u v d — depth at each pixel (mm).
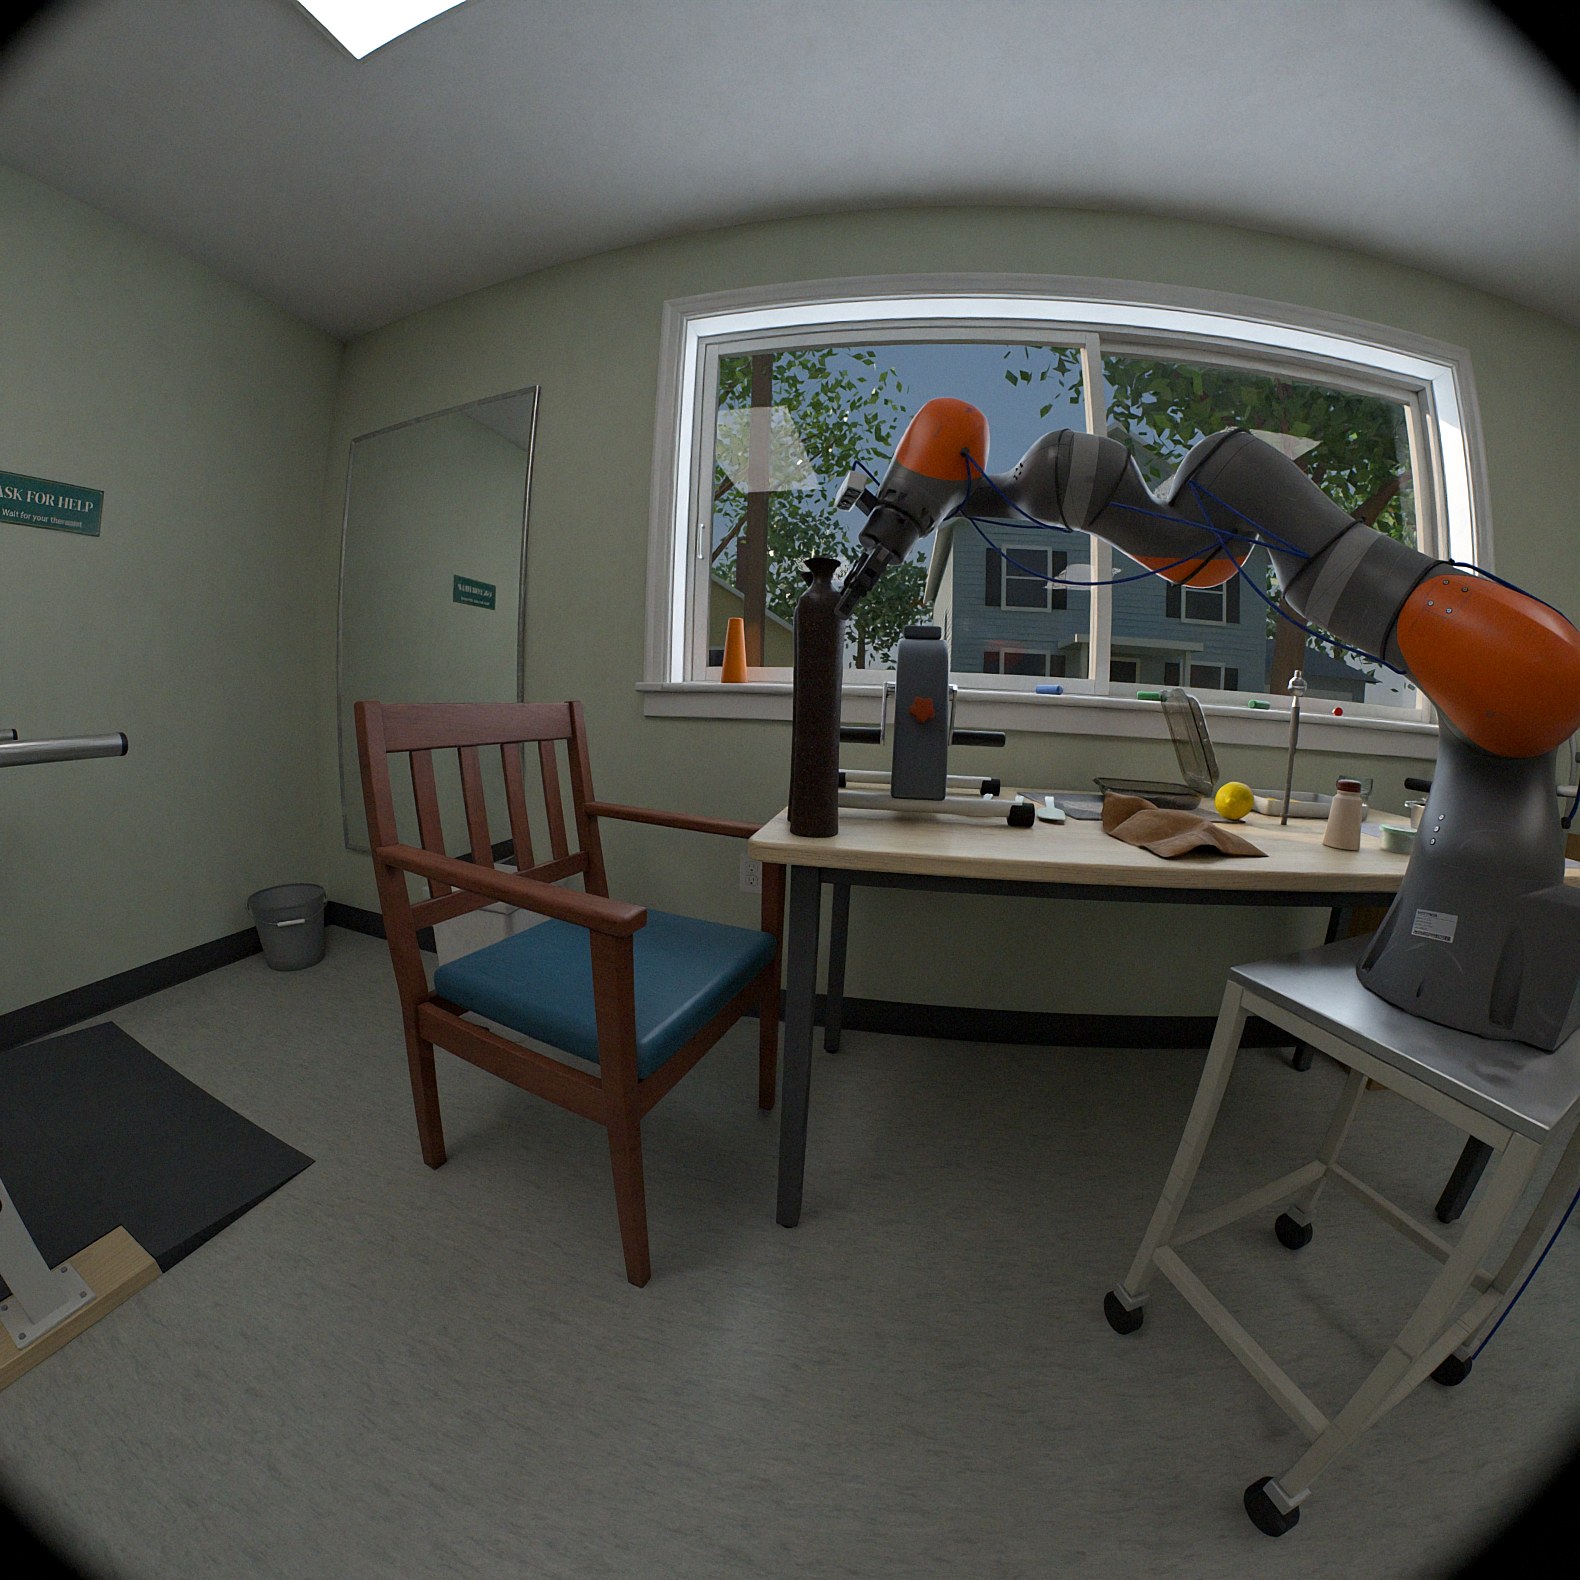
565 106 932
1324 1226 704
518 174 1133
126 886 1252
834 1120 1199
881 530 743
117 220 831
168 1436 319
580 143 1056
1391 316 990
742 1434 519
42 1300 358
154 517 1244
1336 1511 267
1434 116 495
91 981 1117
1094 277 1190
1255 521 566
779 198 1291
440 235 1318
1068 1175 978
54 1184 561
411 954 875
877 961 1564
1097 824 916
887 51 795
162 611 1325
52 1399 276
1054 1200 917
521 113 933
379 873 860
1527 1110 235
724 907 1647
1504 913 345
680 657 1661
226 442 1423
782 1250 840
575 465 1602
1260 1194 643
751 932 1154
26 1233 373
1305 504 508
